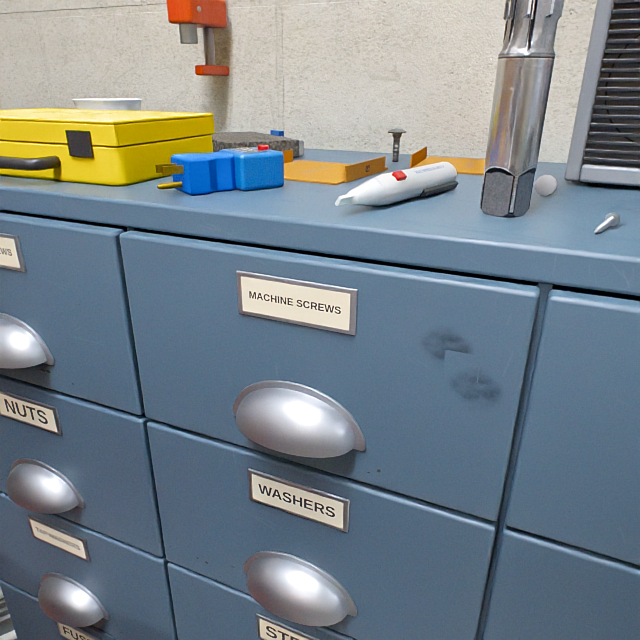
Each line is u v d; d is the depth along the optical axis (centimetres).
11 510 60.1
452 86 60.6
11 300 46.2
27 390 50.2
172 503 47.4
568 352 28.4
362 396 34.8
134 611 57.1
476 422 32.1
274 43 67.1
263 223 34.3
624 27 40.0
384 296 31.6
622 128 42.3
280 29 66.1
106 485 50.6
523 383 31.7
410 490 36.0
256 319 36.1
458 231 30.8
